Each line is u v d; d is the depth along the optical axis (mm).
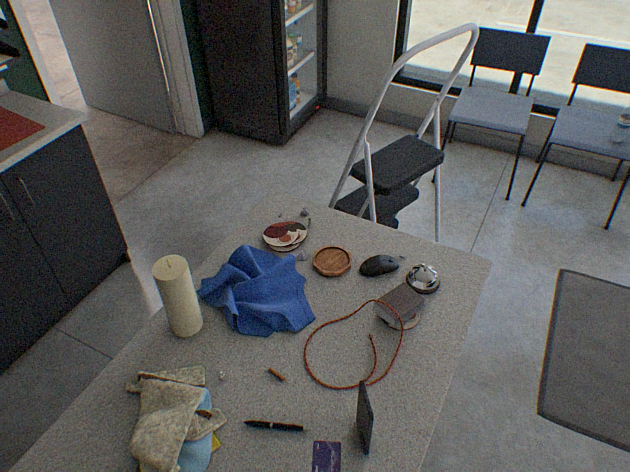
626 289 2445
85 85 3766
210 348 1132
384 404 1024
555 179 3110
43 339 2302
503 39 2860
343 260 1314
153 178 3200
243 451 959
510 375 2120
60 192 2087
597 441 1907
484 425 1962
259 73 3102
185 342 1146
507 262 2600
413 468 930
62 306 2297
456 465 1852
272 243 1348
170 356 1119
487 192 3029
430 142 3443
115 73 3494
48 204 2053
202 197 3048
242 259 1282
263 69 3068
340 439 973
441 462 1861
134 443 933
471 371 2137
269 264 1316
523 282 2498
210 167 3277
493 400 2038
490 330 2290
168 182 3166
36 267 2098
